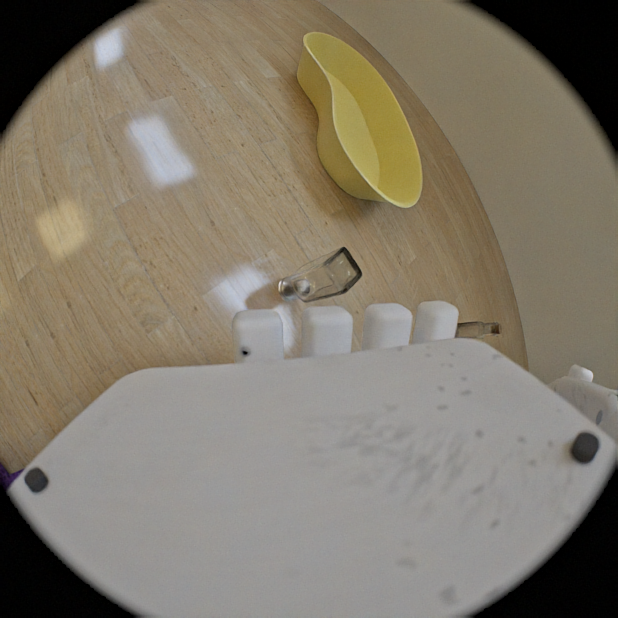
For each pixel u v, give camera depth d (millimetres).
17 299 95
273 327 72
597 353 330
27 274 100
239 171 181
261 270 184
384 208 257
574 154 214
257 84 197
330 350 76
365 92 250
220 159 174
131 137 139
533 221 358
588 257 287
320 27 270
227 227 174
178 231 157
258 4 212
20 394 89
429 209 304
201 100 168
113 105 128
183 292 156
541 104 207
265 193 191
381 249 246
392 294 247
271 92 204
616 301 255
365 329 85
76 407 112
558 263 352
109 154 131
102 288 130
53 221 111
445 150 375
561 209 296
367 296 230
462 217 358
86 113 116
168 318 150
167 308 150
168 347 148
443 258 306
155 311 146
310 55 180
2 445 70
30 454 84
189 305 157
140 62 135
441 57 278
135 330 139
